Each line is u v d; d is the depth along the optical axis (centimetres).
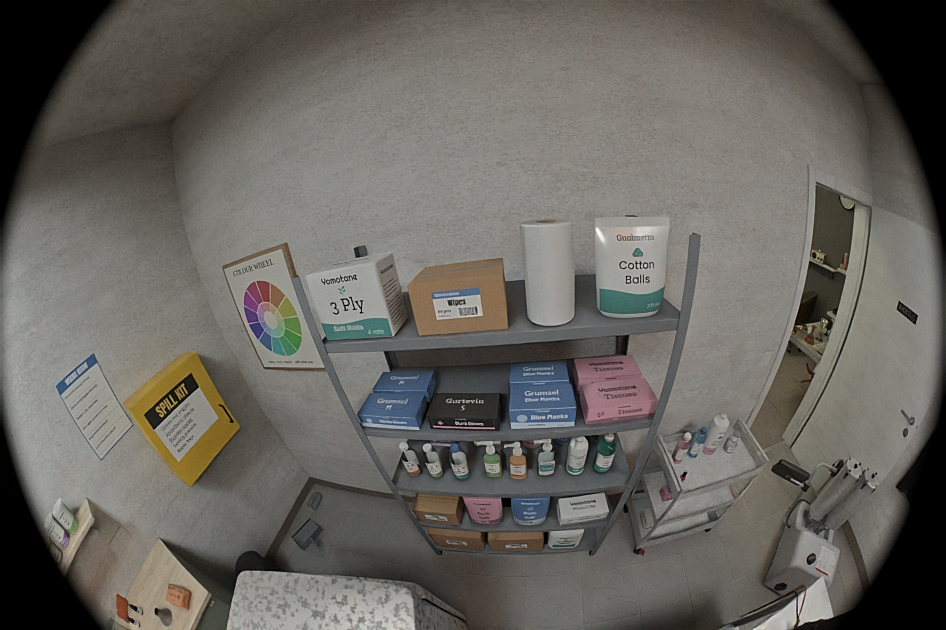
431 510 112.6
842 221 111.1
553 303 59.1
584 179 78.1
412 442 123.4
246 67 64.2
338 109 75.2
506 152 78.0
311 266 104.3
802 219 61.0
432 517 114.7
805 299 194.2
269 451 157.9
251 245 103.3
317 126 78.3
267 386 145.5
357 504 177.4
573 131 71.7
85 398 37.3
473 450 115.0
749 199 66.7
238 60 61.7
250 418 147.6
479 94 70.2
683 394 108.9
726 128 57.7
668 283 88.2
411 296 63.0
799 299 75.2
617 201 79.4
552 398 76.4
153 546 46.2
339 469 174.8
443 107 73.3
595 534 124.3
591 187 78.9
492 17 56.2
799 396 153.0
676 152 67.5
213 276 114.6
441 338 65.3
